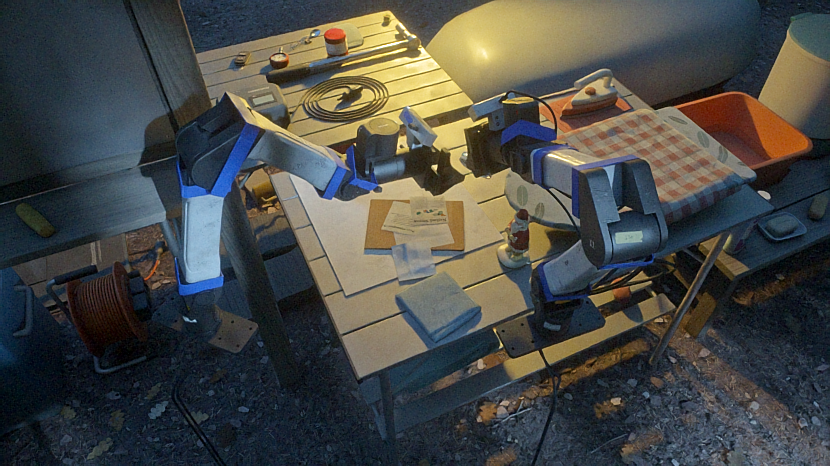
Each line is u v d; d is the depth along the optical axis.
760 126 1.807
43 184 1.033
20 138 0.955
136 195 1.035
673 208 1.176
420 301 1.111
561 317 1.010
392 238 1.224
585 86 1.606
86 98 0.957
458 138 1.461
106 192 1.041
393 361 1.032
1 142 0.946
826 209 1.707
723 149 1.303
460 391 1.474
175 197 1.031
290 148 0.897
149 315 1.792
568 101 1.564
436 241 1.217
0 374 1.518
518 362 1.529
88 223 0.989
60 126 0.970
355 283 1.148
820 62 1.632
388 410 1.218
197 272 0.951
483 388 1.479
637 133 1.339
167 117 1.042
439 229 1.240
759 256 1.585
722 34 2.074
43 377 1.659
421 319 1.084
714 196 1.210
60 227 0.983
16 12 0.832
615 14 2.042
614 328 1.598
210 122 0.840
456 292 1.126
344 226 1.254
